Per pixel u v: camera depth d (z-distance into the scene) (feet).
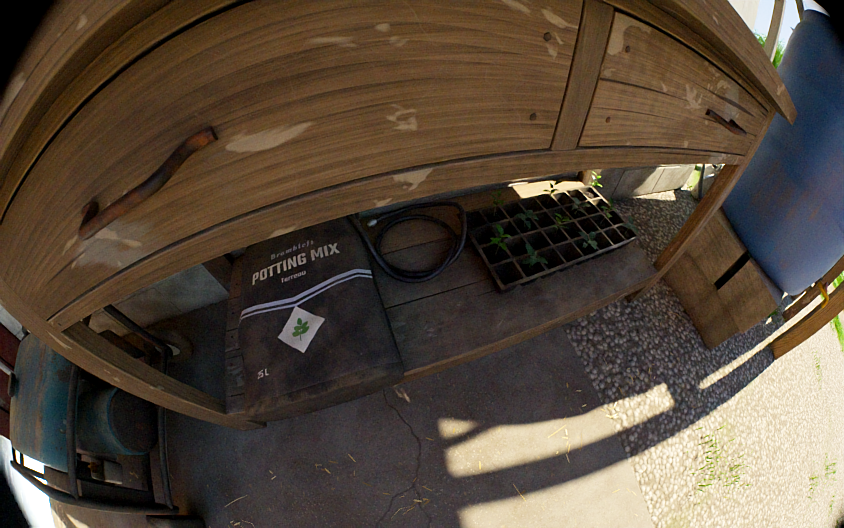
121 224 0.381
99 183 0.283
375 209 2.716
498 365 2.516
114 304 2.050
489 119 0.571
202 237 0.534
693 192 4.289
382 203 0.675
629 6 0.350
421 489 1.893
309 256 1.915
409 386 2.409
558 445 2.063
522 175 0.746
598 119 0.640
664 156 0.855
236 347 1.891
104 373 0.705
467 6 0.348
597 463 1.927
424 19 0.355
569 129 0.650
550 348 2.598
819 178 0.646
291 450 2.017
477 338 1.982
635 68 0.507
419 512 1.777
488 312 2.101
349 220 2.175
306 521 1.656
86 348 0.558
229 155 0.426
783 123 0.888
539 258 2.045
